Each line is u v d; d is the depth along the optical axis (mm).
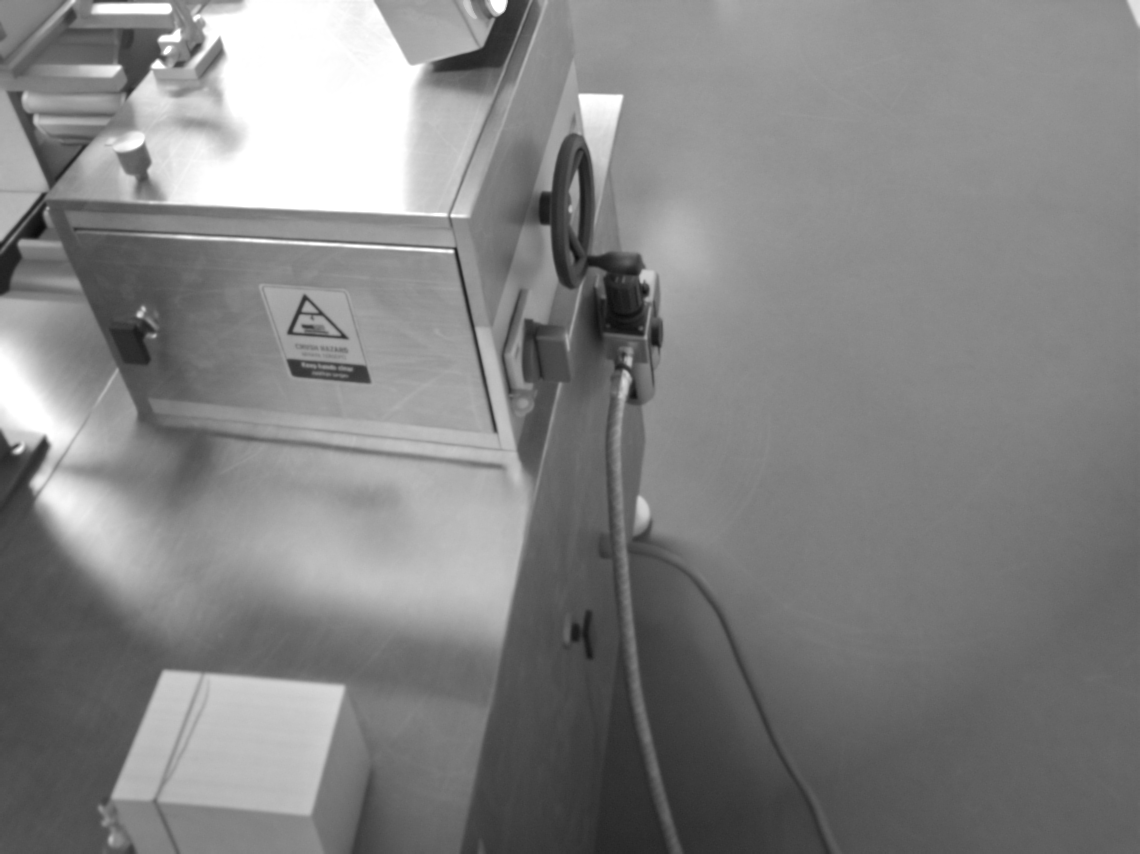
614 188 2083
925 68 2254
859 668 1325
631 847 1216
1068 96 2120
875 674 1317
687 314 1803
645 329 1110
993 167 1987
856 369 1669
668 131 2203
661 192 2055
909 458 1536
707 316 1793
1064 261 1786
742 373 1691
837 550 1443
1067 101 2108
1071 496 1463
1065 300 1722
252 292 826
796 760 1258
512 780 826
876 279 1809
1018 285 1759
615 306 1104
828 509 1491
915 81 2224
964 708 1281
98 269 853
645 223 1993
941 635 1343
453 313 786
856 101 2197
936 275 1798
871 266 1833
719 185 2049
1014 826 1200
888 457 1542
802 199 1987
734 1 2570
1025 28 2319
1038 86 2157
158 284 846
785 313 1776
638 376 1145
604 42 2506
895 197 1959
